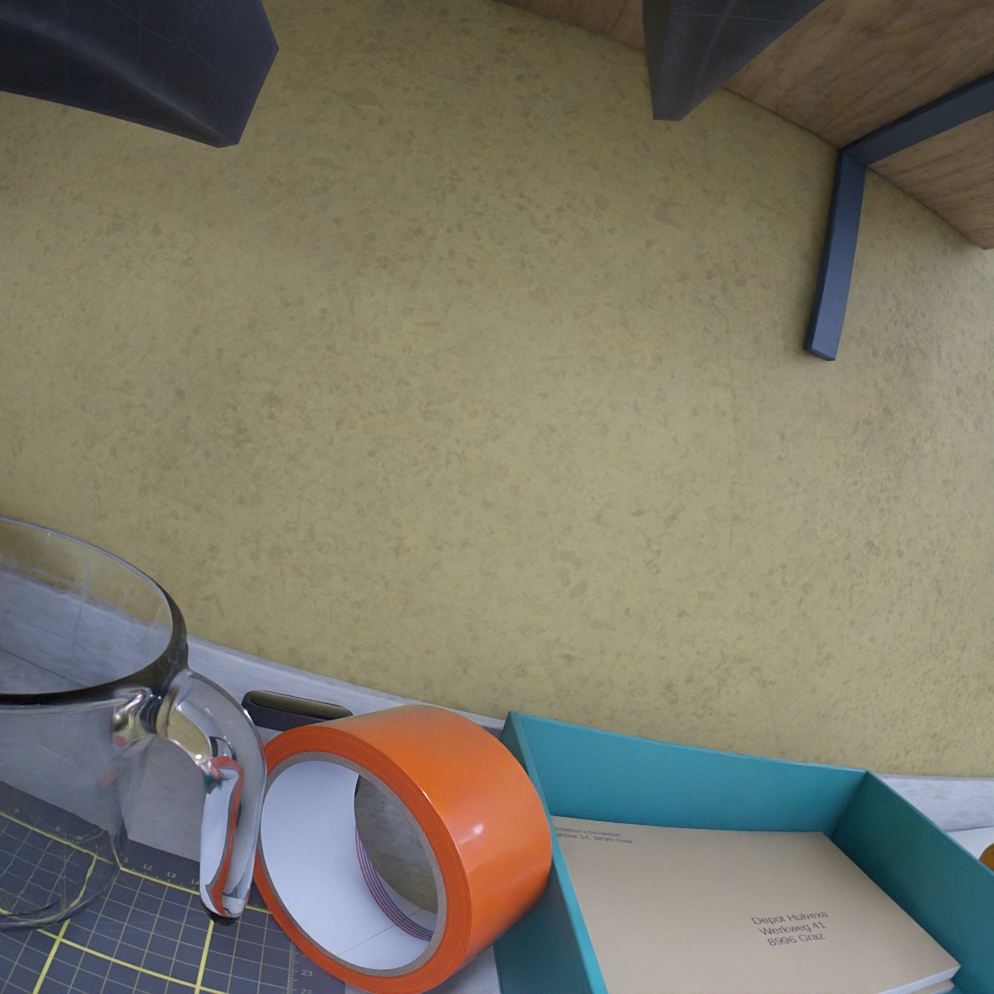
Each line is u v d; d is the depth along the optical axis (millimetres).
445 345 336
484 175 326
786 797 359
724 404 356
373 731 194
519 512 351
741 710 383
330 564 343
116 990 139
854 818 355
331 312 327
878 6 195
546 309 339
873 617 387
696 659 374
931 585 391
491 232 331
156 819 241
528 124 325
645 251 341
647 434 353
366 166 319
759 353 355
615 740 343
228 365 324
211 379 324
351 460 338
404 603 350
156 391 321
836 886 292
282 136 311
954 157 280
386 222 324
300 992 173
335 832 237
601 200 335
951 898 242
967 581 396
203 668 328
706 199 341
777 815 360
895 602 388
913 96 248
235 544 336
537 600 358
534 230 333
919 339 367
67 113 289
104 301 311
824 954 226
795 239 349
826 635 384
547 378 344
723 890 280
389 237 325
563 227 334
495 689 362
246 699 272
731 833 346
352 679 352
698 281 346
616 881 275
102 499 324
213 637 341
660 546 362
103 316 312
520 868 186
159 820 242
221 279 318
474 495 347
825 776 360
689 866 300
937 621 396
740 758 351
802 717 390
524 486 349
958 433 380
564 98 324
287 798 217
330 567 343
